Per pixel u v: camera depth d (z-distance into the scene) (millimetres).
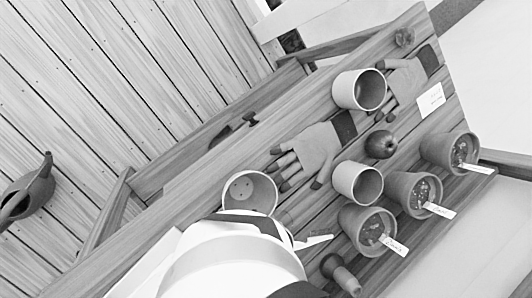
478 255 626
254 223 146
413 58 652
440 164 669
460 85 1210
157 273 511
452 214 591
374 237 615
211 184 540
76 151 1170
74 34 1103
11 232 1142
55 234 1191
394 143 611
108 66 1162
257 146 562
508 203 682
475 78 1194
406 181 628
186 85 1283
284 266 126
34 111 1097
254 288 105
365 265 687
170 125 1286
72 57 1113
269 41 1389
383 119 665
